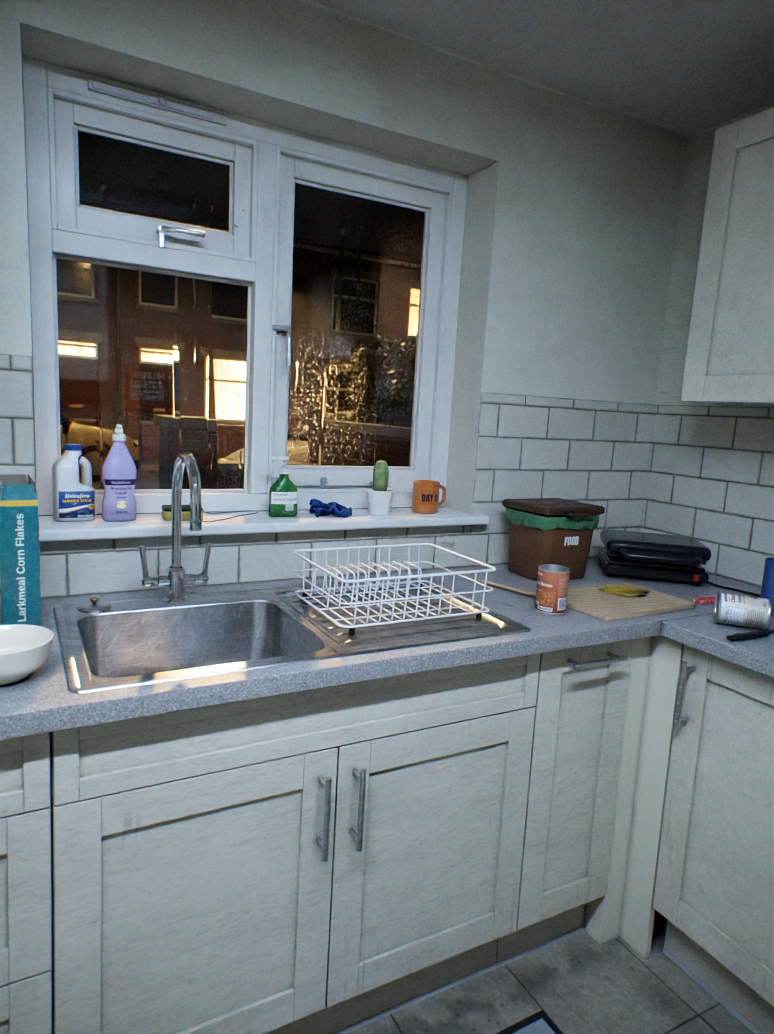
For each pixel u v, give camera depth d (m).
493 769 1.553
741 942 1.568
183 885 1.234
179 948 1.251
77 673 1.158
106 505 1.639
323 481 2.033
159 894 1.215
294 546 1.850
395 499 2.155
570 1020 1.607
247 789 1.256
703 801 1.640
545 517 1.943
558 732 1.635
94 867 1.144
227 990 1.313
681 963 1.779
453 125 1.878
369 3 1.644
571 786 1.687
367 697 1.358
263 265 1.841
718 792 1.605
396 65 1.774
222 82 1.582
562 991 1.685
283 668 1.233
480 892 1.595
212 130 1.728
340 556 1.921
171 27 1.517
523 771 1.588
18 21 1.388
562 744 1.648
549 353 2.164
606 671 1.681
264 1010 1.351
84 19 1.439
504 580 1.987
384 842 1.437
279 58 1.634
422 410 2.175
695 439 2.284
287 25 1.631
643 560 2.006
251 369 1.889
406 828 1.459
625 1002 1.666
